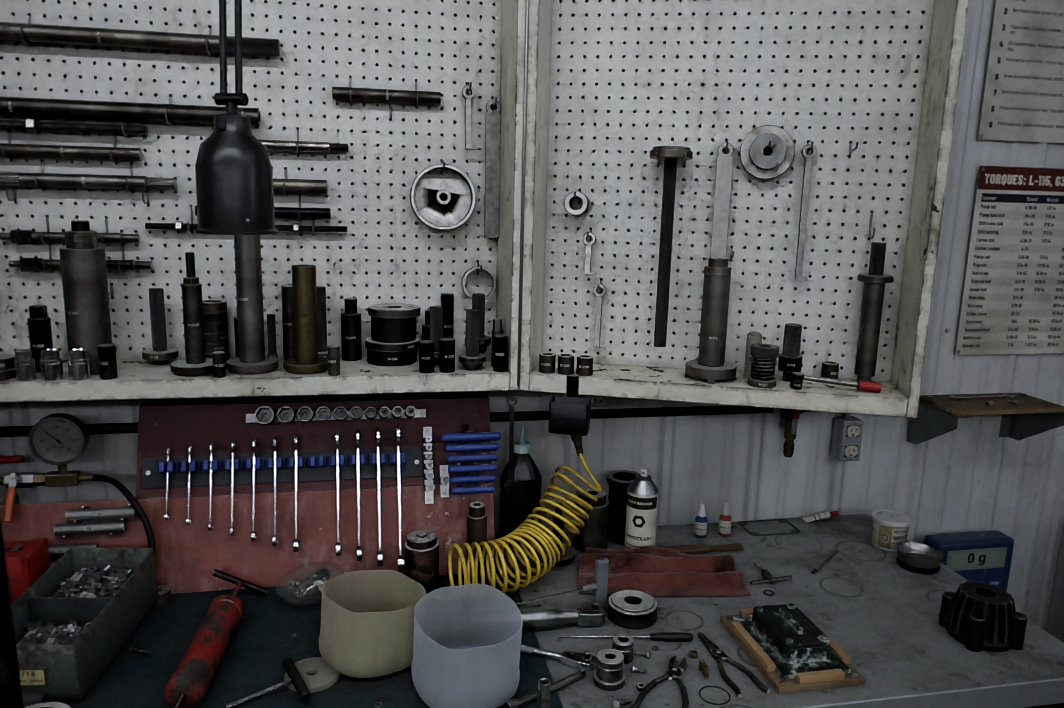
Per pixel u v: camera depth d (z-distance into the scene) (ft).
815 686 4.276
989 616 4.702
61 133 4.929
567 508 5.741
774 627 4.561
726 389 4.969
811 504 6.691
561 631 4.786
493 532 5.546
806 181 5.012
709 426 6.363
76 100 4.818
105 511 5.032
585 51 5.182
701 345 5.118
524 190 4.952
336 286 5.441
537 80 4.831
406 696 4.119
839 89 4.961
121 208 5.079
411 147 5.360
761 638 4.647
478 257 5.596
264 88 5.109
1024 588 7.322
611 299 5.456
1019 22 6.177
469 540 5.292
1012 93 6.284
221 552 5.183
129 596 4.507
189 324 4.855
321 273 5.404
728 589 5.318
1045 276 6.678
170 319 5.269
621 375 5.196
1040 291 6.697
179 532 5.156
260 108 5.127
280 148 5.118
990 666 4.548
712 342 5.065
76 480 5.121
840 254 5.142
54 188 4.981
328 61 5.153
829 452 6.632
